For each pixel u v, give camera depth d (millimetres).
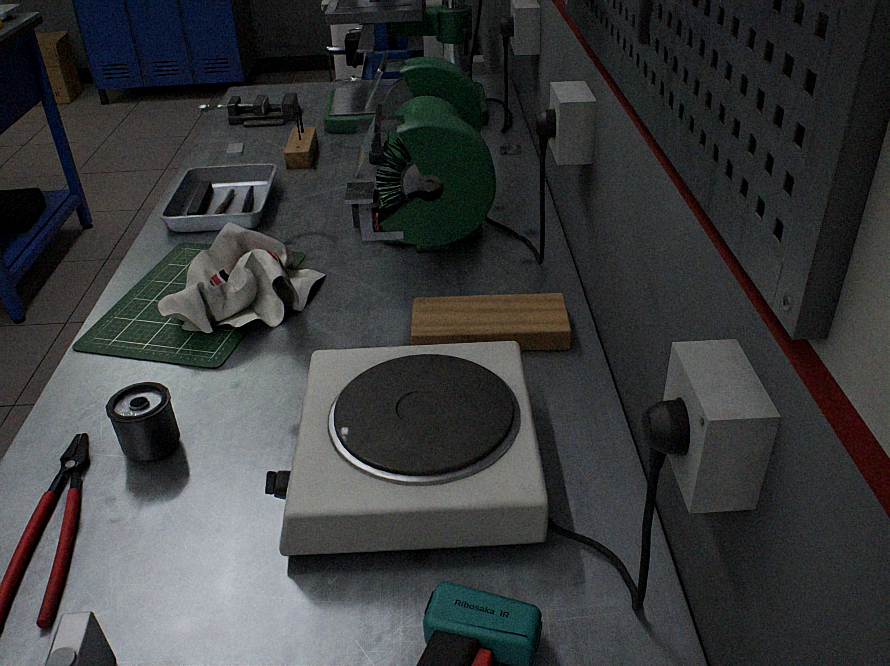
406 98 1302
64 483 828
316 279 1135
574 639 657
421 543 717
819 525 442
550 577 710
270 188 1357
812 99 385
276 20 4947
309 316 1078
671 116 616
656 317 762
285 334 1044
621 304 906
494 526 707
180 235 1291
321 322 1065
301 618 683
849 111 351
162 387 851
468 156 1061
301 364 988
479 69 2889
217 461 849
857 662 404
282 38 5012
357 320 1066
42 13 4860
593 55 987
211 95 4785
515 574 714
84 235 3292
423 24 1607
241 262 1058
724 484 520
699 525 658
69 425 905
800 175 403
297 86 1929
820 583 443
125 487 820
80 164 3950
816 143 384
